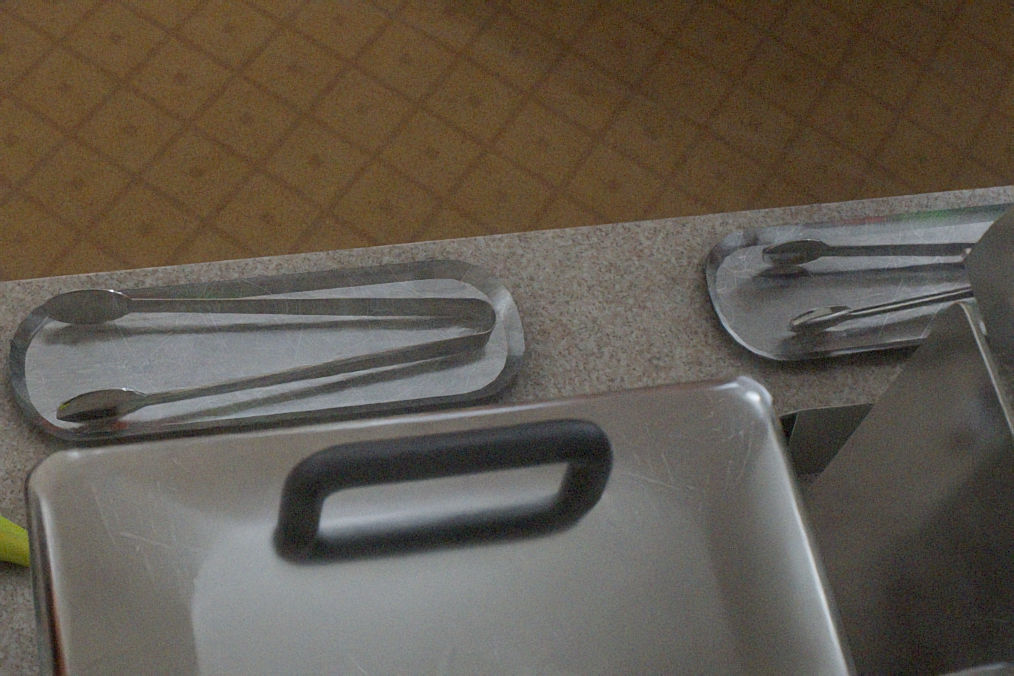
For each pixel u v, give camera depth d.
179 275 0.916
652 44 2.103
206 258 1.933
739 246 0.919
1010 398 0.580
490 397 0.874
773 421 0.594
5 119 2.041
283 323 0.896
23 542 0.813
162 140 2.023
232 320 0.897
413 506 0.571
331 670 0.540
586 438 0.542
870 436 0.671
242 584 0.557
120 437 0.854
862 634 0.686
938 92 2.065
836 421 0.827
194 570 0.560
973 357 0.586
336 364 0.862
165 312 0.889
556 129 2.030
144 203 1.974
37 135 2.028
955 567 0.606
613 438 0.586
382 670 0.540
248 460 0.585
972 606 0.594
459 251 0.923
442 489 0.575
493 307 0.900
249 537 0.566
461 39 2.106
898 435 0.647
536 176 1.993
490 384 0.874
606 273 0.915
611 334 0.894
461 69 2.080
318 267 0.918
